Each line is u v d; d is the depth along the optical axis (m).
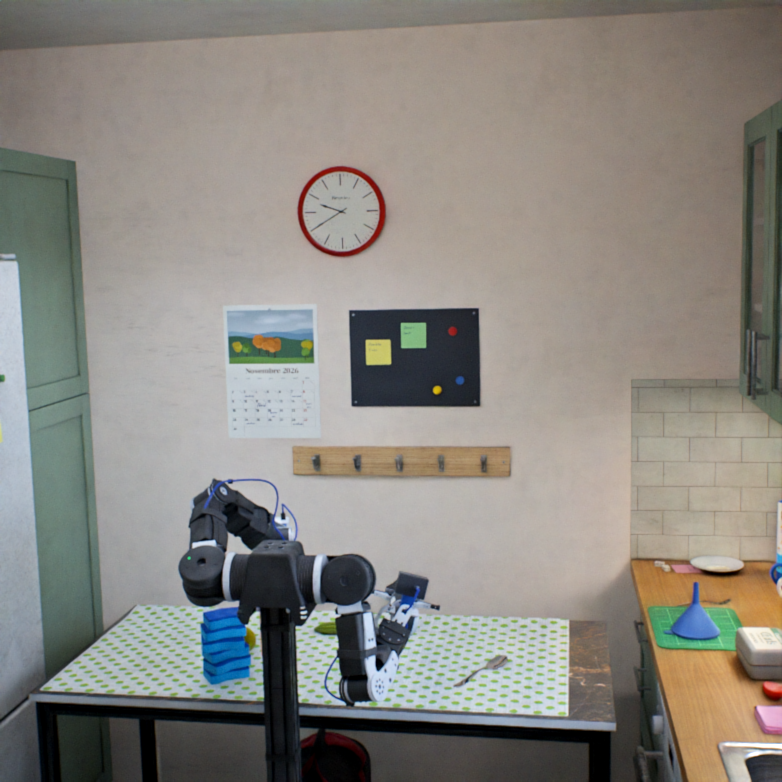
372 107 3.177
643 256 3.114
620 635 3.270
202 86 3.247
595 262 3.137
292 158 3.234
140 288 3.360
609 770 2.334
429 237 3.201
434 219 3.192
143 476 3.441
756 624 2.647
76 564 3.326
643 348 3.148
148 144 3.296
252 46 3.208
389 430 3.297
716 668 2.378
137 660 2.729
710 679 2.319
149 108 3.281
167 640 2.864
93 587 3.430
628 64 3.051
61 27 3.022
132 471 3.444
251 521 2.442
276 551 2.180
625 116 3.071
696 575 3.051
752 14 2.984
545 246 3.153
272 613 2.206
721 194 3.058
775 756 1.974
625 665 3.280
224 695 2.499
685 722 2.113
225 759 3.526
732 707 2.176
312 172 3.230
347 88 3.181
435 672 2.605
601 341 3.164
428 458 3.269
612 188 3.102
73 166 3.299
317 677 2.589
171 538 3.454
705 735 2.054
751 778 1.970
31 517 2.857
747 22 2.988
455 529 3.306
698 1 2.891
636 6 2.933
